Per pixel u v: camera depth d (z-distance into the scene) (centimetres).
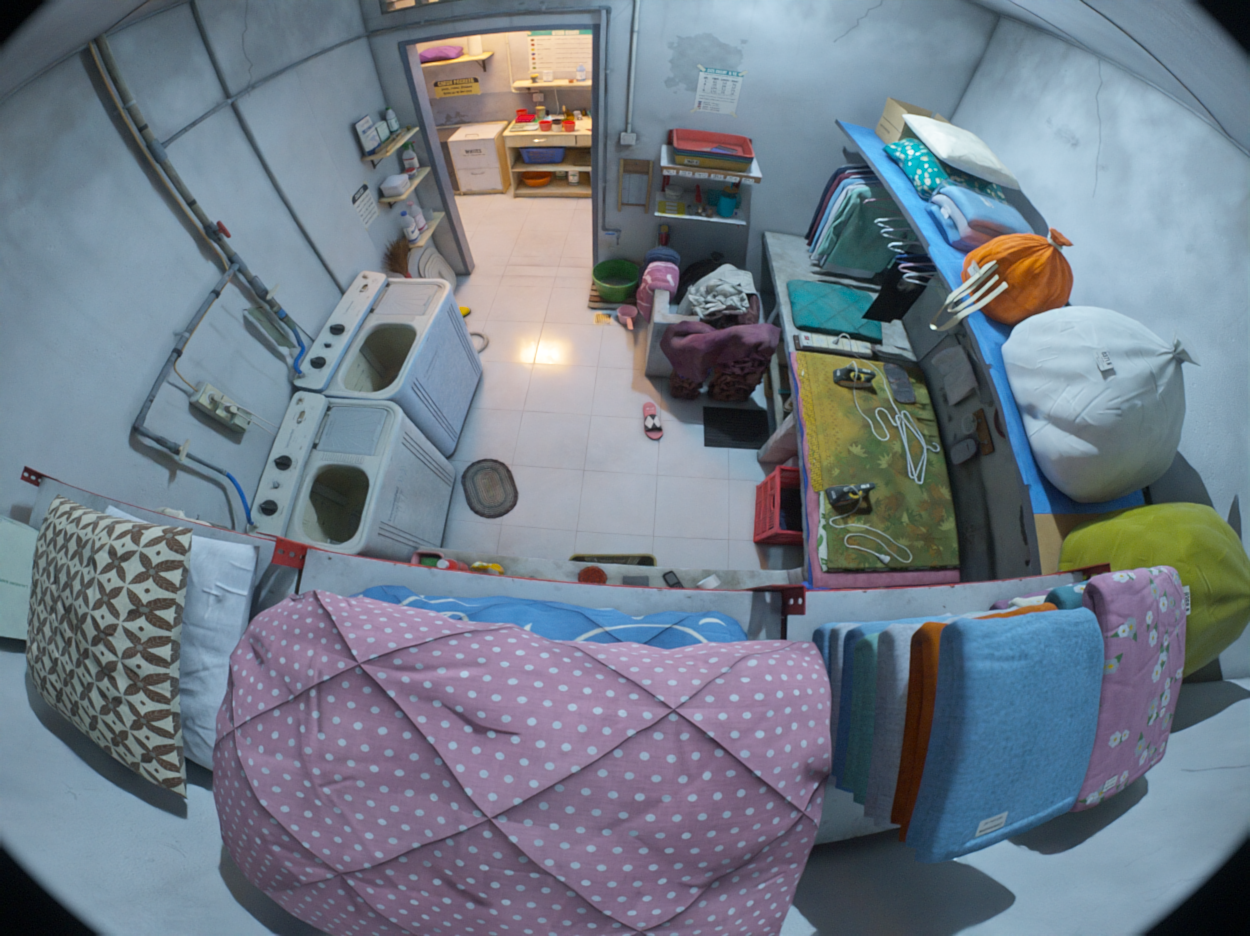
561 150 330.2
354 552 146.2
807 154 200.4
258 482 153.4
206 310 108.9
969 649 23.4
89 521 31.4
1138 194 64.6
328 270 178.7
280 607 27.8
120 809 13.5
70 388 63.4
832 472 184.4
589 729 22.3
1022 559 133.1
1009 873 16.8
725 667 26.8
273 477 150.2
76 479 67.3
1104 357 62.1
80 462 68.9
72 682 20.5
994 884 16.0
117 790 16.5
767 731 21.9
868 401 201.1
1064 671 20.9
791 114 176.0
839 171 190.6
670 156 196.8
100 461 76.5
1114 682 24.9
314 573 50.3
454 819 17.6
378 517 158.0
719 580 184.9
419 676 23.3
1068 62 59.3
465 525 239.8
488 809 18.0
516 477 253.4
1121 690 23.9
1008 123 112.7
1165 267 64.7
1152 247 67.5
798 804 20.1
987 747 18.9
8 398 42.3
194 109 67.8
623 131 199.6
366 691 21.9
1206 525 39.6
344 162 161.9
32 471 48.2
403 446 177.6
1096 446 64.8
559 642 28.5
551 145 314.1
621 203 251.1
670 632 39.3
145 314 86.4
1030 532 76.5
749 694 24.0
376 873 14.2
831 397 201.2
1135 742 20.0
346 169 165.8
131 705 22.8
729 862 16.7
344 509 197.2
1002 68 96.7
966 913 12.9
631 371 287.4
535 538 238.5
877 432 193.8
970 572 162.8
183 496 111.9
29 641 21.1
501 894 14.3
